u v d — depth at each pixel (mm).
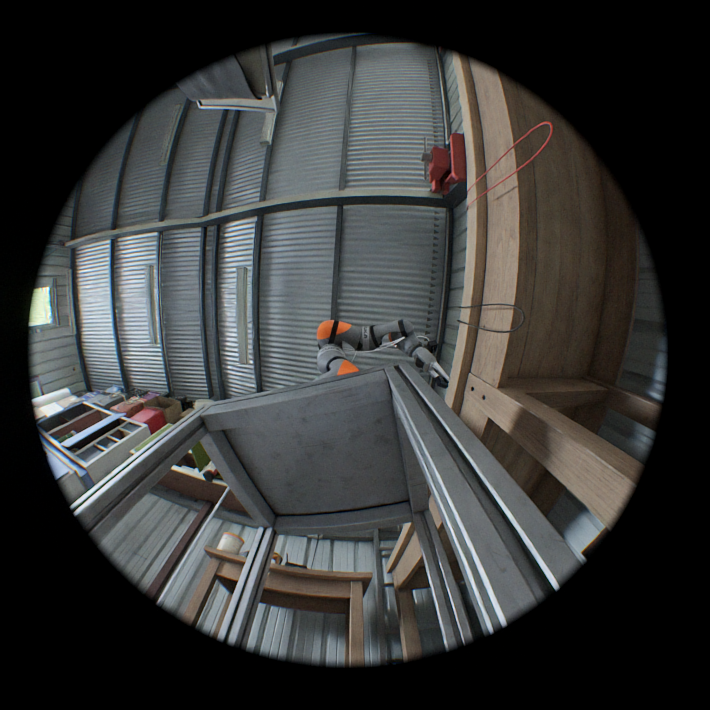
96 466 937
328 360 806
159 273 2279
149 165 1820
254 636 501
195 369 2806
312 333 2388
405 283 2047
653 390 275
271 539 346
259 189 2122
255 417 292
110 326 2315
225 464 321
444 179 488
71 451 914
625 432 354
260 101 481
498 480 82
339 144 1802
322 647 506
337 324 1001
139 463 166
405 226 1897
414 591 832
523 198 278
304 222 2107
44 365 1501
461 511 74
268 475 370
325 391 280
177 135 1735
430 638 521
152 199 2010
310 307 2316
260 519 361
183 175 2037
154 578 614
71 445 874
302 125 1809
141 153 1703
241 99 470
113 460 1118
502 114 240
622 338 351
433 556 249
